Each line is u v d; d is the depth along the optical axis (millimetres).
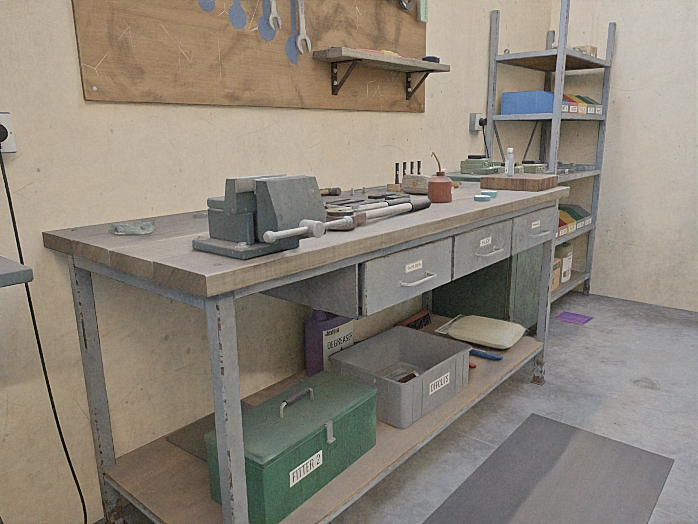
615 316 3261
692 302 3332
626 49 3304
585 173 3254
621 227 3516
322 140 2073
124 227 1330
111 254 1115
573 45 3495
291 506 1311
